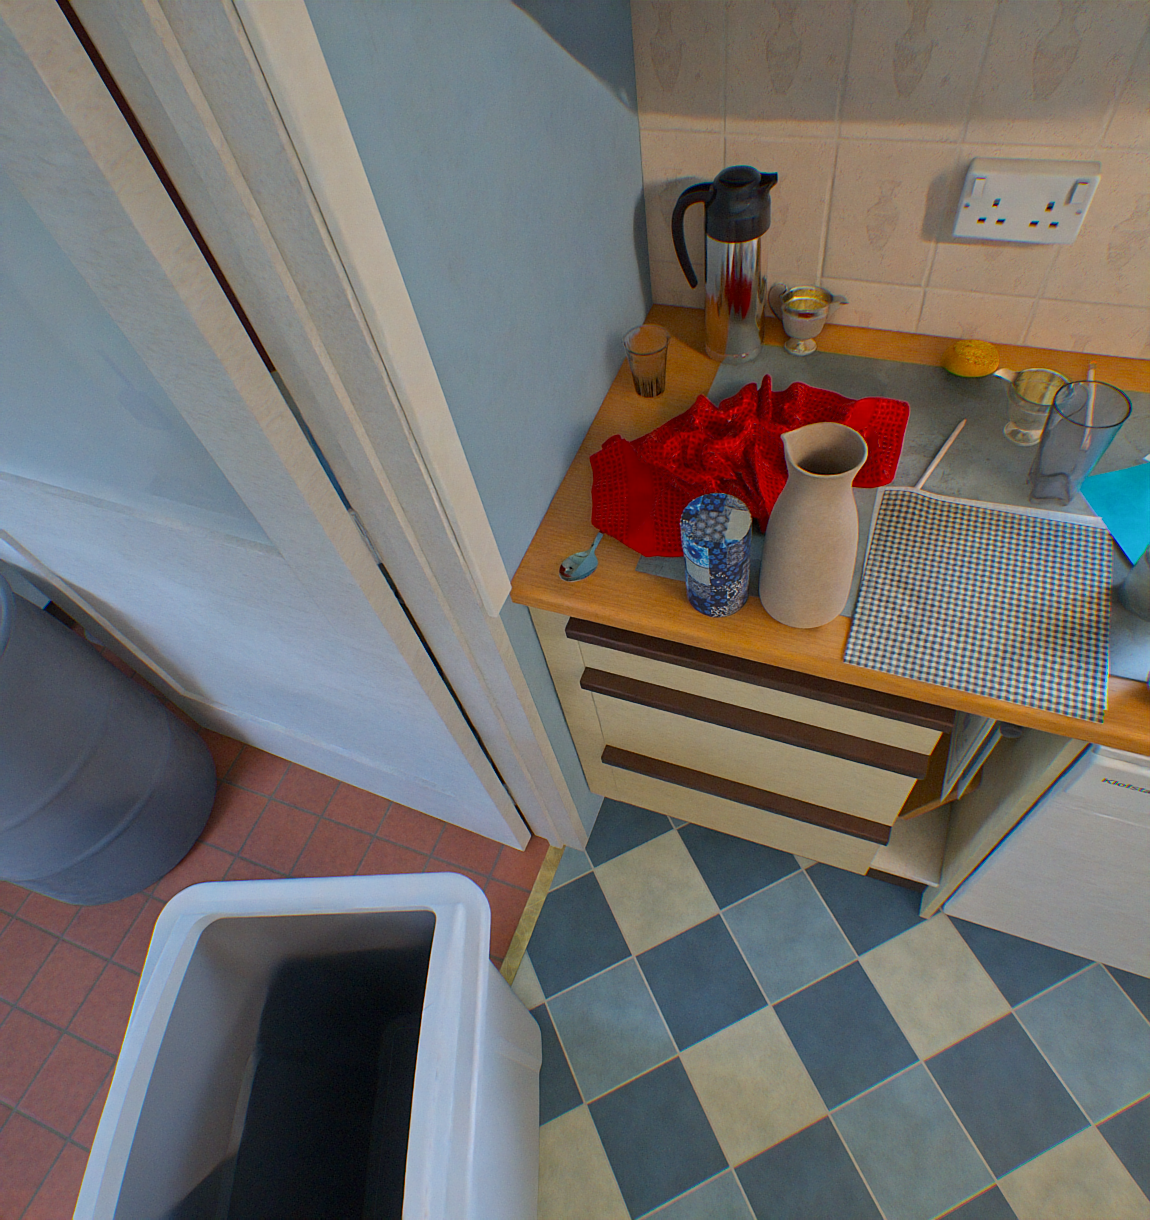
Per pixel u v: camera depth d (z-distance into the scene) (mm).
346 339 667
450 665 1168
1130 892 1148
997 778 1229
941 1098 1434
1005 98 925
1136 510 971
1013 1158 1375
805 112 1010
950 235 1070
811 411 1116
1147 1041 1441
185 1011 1015
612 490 1097
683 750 1334
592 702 1305
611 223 1089
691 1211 1393
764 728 1117
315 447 1752
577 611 1028
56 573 1478
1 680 1364
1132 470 1008
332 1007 1401
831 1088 1465
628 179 1110
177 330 666
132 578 1321
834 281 1184
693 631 974
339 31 553
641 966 1624
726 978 1591
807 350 1203
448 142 700
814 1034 1516
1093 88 890
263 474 815
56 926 1839
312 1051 1329
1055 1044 1456
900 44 918
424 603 1002
